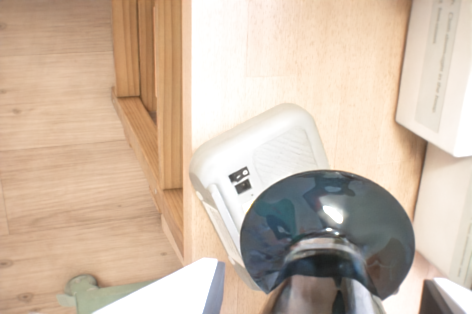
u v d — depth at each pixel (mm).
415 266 569
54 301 1318
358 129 478
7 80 1089
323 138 470
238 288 503
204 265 125
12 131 1131
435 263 501
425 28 424
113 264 1331
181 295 103
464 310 106
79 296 1197
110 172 1237
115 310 93
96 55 1128
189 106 426
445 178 477
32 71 1098
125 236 1313
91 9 1090
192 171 416
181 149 724
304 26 425
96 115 1176
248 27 410
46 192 1206
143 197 1288
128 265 1346
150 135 919
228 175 428
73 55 1113
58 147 1176
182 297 102
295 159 428
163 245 1357
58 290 1310
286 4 413
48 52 1094
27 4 1047
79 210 1248
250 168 418
